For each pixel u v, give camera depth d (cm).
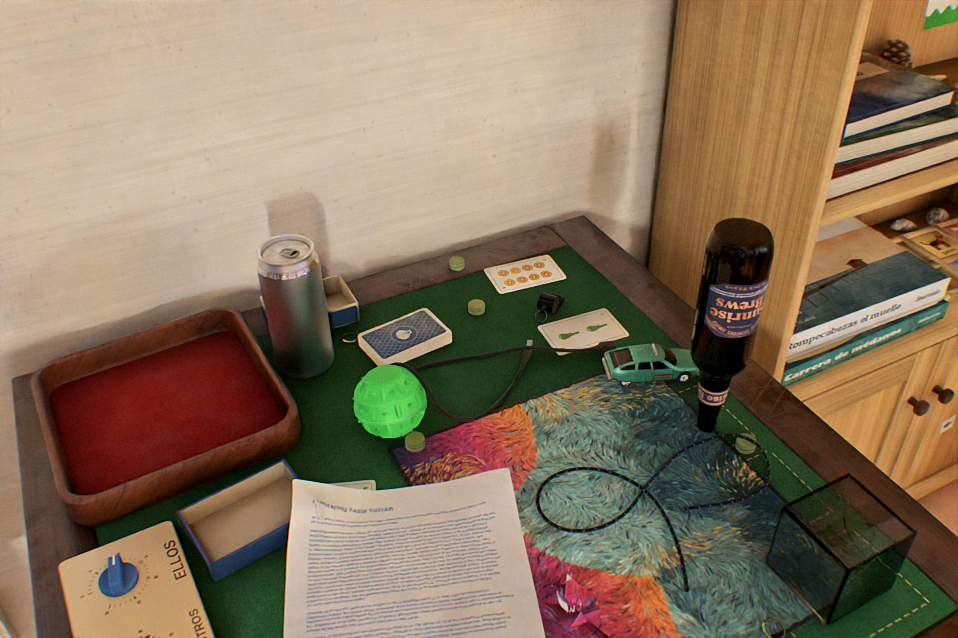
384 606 74.1
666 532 79.9
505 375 98.1
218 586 76.0
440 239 120.0
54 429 89.8
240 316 101.4
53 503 83.8
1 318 97.3
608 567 76.9
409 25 100.8
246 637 72.0
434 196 115.6
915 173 112.0
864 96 110.8
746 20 102.9
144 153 94.7
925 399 144.5
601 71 116.9
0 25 81.4
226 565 76.1
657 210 131.9
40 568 77.6
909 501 82.3
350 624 72.7
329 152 105.1
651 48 118.6
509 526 80.5
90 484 84.7
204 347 101.7
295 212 107.4
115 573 73.4
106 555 77.1
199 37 90.7
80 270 98.6
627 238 136.8
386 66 102.3
